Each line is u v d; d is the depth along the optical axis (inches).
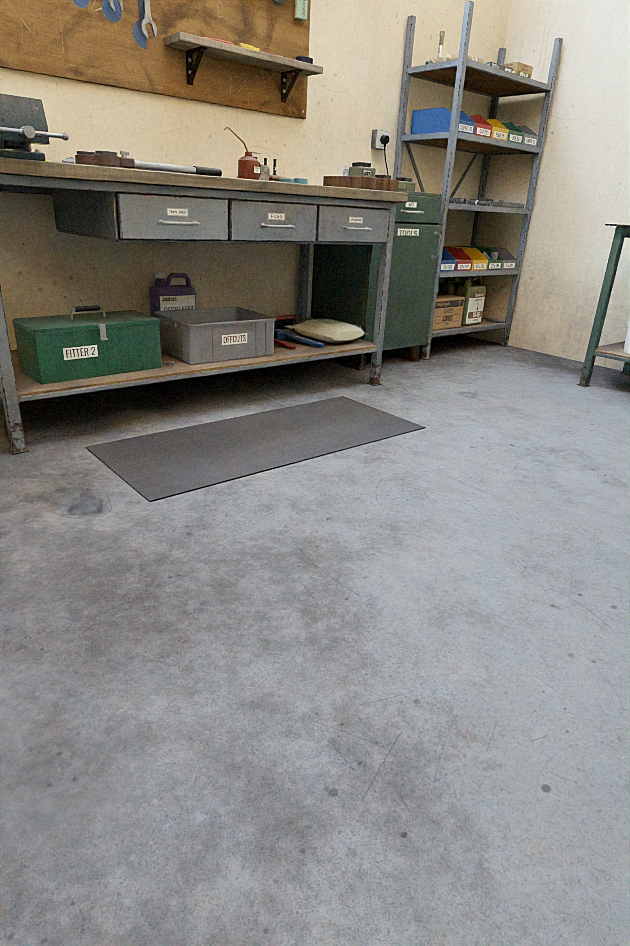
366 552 59.91
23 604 49.54
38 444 81.26
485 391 117.93
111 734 38.01
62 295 100.29
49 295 99.00
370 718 40.30
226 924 28.33
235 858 31.21
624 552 62.61
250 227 88.45
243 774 35.84
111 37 91.43
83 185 72.37
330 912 29.05
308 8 109.83
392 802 34.64
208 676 43.10
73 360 81.54
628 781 36.78
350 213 99.36
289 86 110.14
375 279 120.09
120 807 33.49
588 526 67.53
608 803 35.31
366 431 92.31
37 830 32.04
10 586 51.71
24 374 83.88
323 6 112.34
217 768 36.12
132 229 77.68
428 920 28.95
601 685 44.33
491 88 139.22
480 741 39.01
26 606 49.33
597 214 137.42
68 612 48.90
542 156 144.12
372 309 122.39
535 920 29.20
